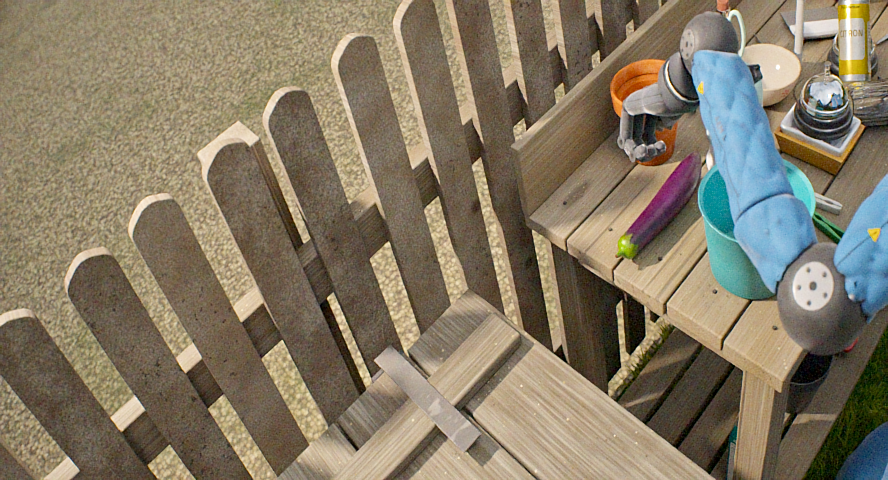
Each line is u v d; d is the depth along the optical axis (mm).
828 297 598
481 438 896
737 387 1504
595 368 1364
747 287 916
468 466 874
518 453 868
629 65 1162
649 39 1232
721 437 1438
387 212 1098
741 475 1084
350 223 1055
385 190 1081
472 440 870
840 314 595
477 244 1270
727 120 730
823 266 608
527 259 1388
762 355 872
